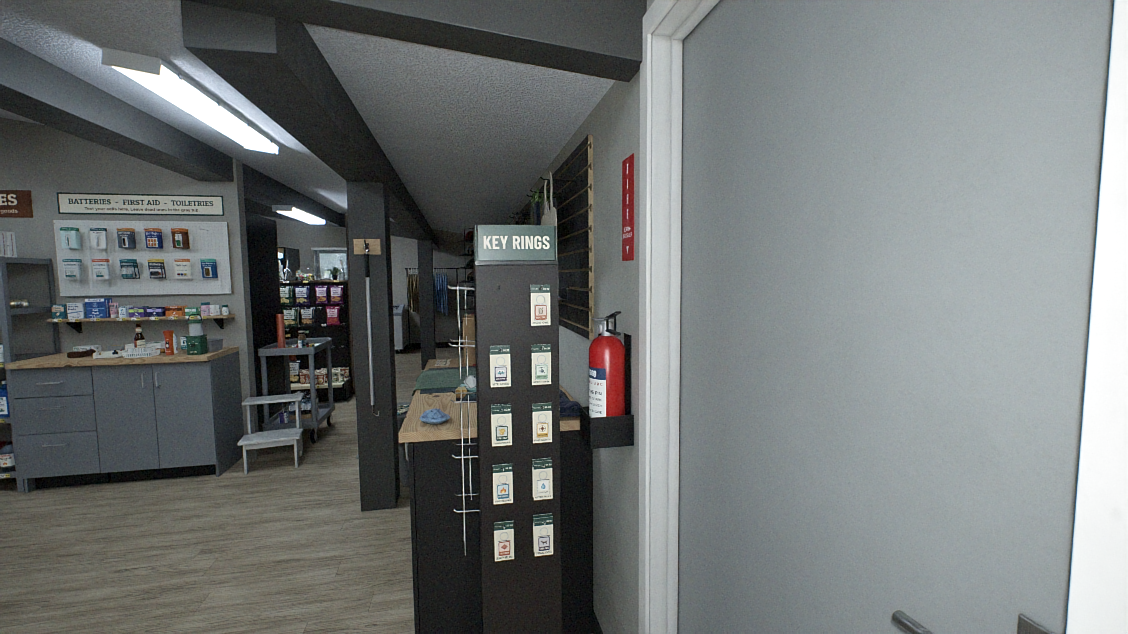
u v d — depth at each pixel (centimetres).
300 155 338.3
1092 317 37.8
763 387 94.7
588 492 192.4
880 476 68.5
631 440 143.6
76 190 364.2
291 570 242.0
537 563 149.3
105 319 361.4
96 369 334.9
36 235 361.4
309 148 213.1
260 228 438.2
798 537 85.8
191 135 322.7
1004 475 52.7
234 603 217.8
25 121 354.0
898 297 64.9
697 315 120.6
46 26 173.8
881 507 68.4
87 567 246.3
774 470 92.0
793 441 86.5
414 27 120.7
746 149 98.2
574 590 194.4
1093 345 37.8
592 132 181.4
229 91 218.6
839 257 74.8
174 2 142.7
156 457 346.3
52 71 214.6
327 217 652.8
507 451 144.7
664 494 134.0
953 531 58.4
